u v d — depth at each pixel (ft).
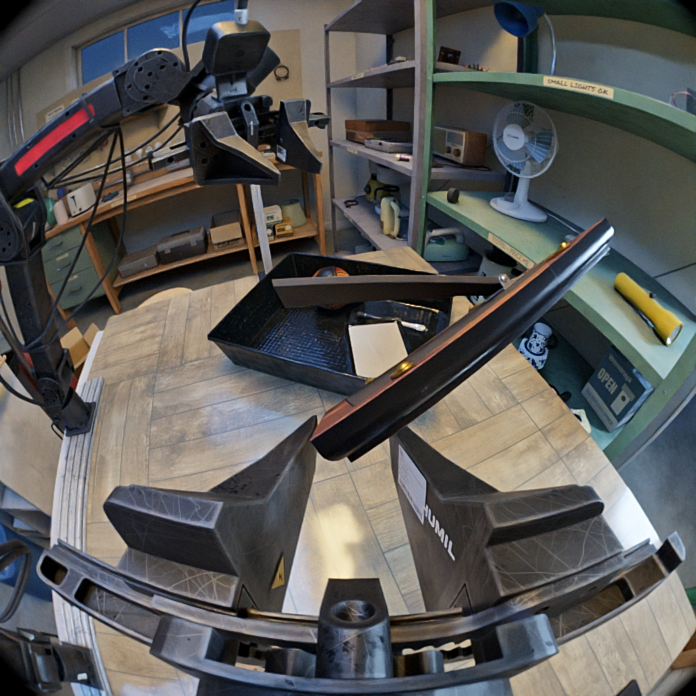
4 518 1.957
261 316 2.038
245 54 0.525
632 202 1.902
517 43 2.034
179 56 4.483
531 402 1.555
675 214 1.477
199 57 4.799
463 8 2.293
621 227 2.135
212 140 0.574
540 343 2.640
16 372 3.015
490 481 1.244
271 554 0.219
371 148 4.395
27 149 0.460
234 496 0.213
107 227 6.426
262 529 0.205
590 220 2.488
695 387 1.570
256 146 0.720
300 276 2.387
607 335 1.432
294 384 1.698
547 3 1.179
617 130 1.689
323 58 5.913
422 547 0.253
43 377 1.013
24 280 0.736
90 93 0.486
